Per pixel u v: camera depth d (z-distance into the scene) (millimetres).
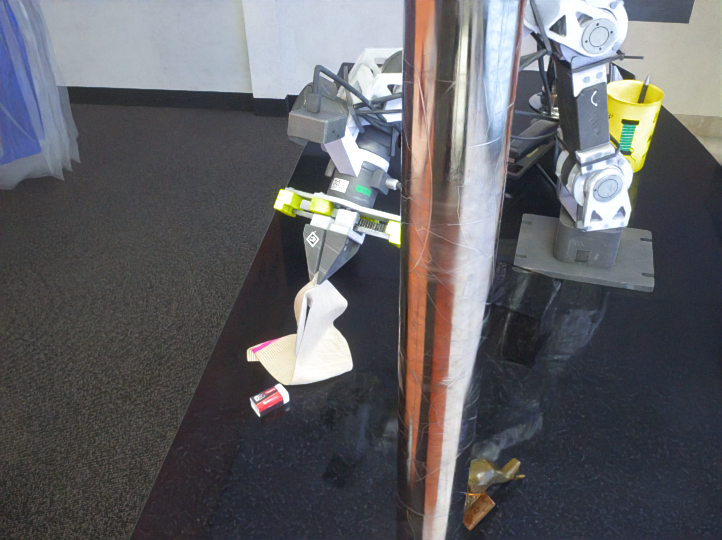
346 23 3044
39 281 2395
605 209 870
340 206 782
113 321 2227
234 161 3005
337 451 714
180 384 2011
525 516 651
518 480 682
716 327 841
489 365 803
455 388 299
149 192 2827
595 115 792
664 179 1107
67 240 2581
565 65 788
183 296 2316
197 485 686
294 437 729
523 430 729
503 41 207
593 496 665
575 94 774
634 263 927
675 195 1070
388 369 802
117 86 3412
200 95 3369
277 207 807
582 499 663
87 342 2155
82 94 3464
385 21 3012
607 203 864
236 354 826
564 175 874
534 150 1168
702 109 3030
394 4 2960
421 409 310
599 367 796
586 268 921
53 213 2725
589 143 813
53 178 2935
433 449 324
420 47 211
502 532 639
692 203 1052
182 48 3235
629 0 1044
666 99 3029
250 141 3142
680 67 2933
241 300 901
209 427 742
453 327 276
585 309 873
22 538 1635
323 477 690
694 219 1019
